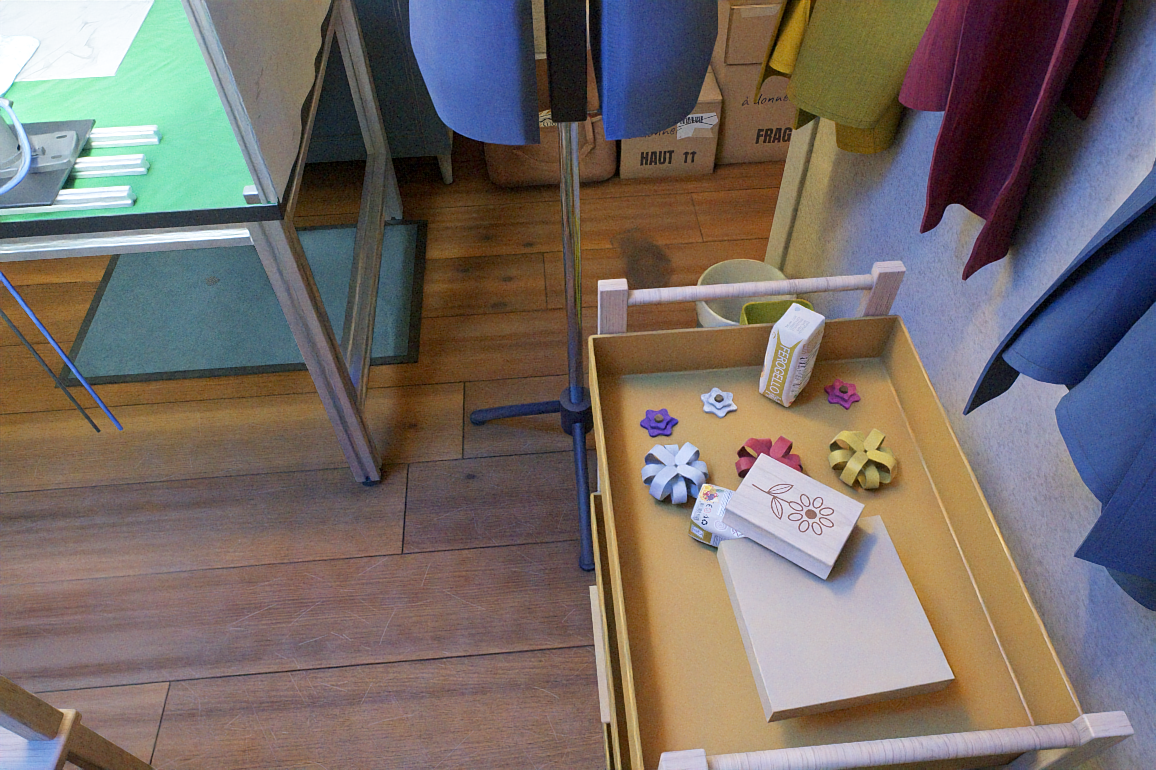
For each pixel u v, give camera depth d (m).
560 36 0.891
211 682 1.351
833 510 0.626
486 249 2.040
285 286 1.172
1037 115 0.675
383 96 1.960
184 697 1.336
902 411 0.815
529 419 1.695
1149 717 0.704
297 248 1.153
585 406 1.463
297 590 1.455
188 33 1.333
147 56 1.287
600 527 1.073
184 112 1.182
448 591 1.450
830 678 0.573
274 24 1.085
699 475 0.730
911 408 0.796
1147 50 0.653
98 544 1.519
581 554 1.469
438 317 1.892
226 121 1.165
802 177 1.501
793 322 0.757
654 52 0.847
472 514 1.551
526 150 2.105
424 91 1.952
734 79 2.059
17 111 1.189
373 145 1.926
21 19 1.365
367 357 1.553
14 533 1.536
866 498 0.751
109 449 1.658
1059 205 0.777
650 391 0.836
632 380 0.846
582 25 0.883
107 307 1.913
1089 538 0.535
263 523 1.543
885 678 0.573
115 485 1.602
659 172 2.215
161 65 1.268
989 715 0.626
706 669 0.651
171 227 1.058
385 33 1.840
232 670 1.363
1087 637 0.781
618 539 0.727
